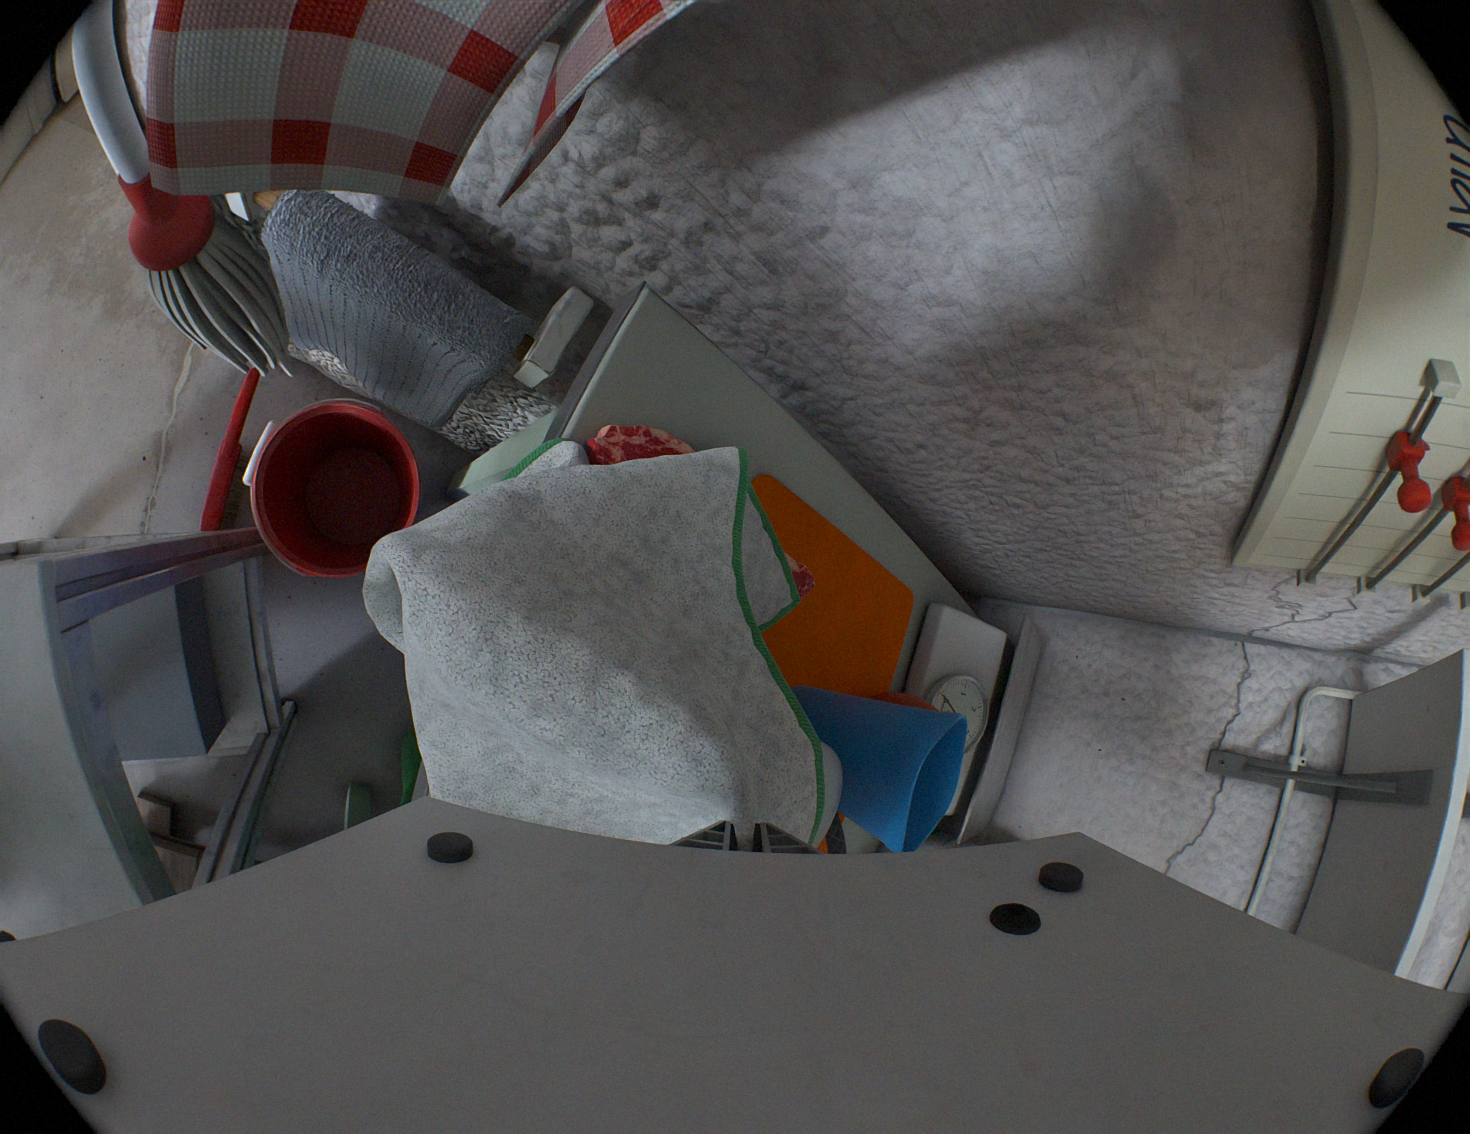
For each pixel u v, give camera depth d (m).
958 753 0.206
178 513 0.413
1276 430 0.118
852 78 0.090
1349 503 0.101
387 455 0.614
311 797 0.580
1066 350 0.154
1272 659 0.272
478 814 0.058
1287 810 0.208
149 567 0.186
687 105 0.114
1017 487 0.271
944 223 0.127
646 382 0.178
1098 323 0.133
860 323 0.194
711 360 0.198
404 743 0.689
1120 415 0.169
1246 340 0.098
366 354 0.233
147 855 0.114
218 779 0.457
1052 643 0.457
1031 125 0.081
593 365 0.164
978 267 0.139
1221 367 0.114
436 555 0.100
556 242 0.200
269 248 0.132
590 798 0.138
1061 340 0.151
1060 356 0.159
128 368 0.308
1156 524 0.230
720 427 0.206
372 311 0.180
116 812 0.099
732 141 0.125
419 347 0.227
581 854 0.052
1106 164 0.080
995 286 0.144
